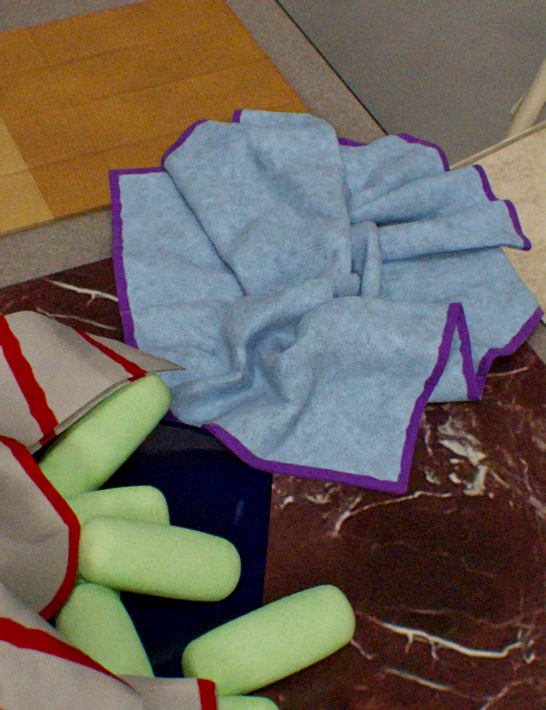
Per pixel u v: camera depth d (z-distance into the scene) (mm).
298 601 594
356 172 838
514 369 739
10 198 825
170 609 619
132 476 668
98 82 913
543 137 1375
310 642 585
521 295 765
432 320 710
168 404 650
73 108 891
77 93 903
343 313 697
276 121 850
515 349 739
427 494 676
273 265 765
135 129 878
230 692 572
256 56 941
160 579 585
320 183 788
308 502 670
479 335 745
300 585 636
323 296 706
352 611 600
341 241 752
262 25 974
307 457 687
